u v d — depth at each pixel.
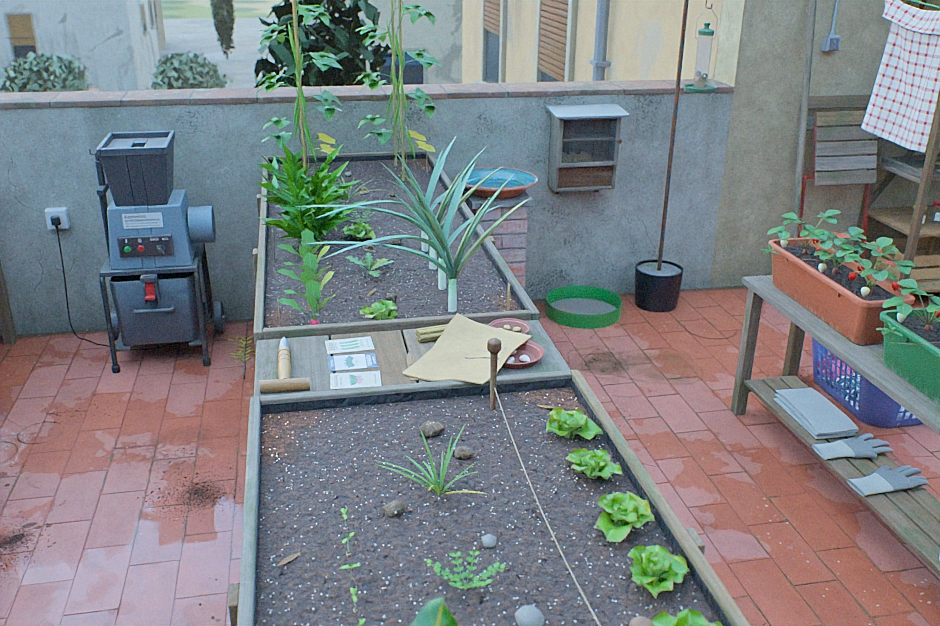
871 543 2.771
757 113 4.394
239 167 3.988
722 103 4.334
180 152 3.911
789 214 3.165
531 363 2.111
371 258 2.857
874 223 4.783
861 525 2.854
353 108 3.986
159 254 3.618
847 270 3.001
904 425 3.421
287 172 2.918
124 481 3.025
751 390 3.373
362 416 1.936
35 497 2.934
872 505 2.687
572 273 4.536
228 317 4.255
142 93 3.921
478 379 2.015
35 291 4.024
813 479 3.090
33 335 4.075
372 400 1.981
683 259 4.636
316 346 2.220
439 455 1.800
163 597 2.508
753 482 3.068
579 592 1.432
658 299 4.382
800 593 2.557
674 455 3.219
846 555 2.716
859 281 2.910
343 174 3.815
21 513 2.854
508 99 4.112
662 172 4.417
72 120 3.770
